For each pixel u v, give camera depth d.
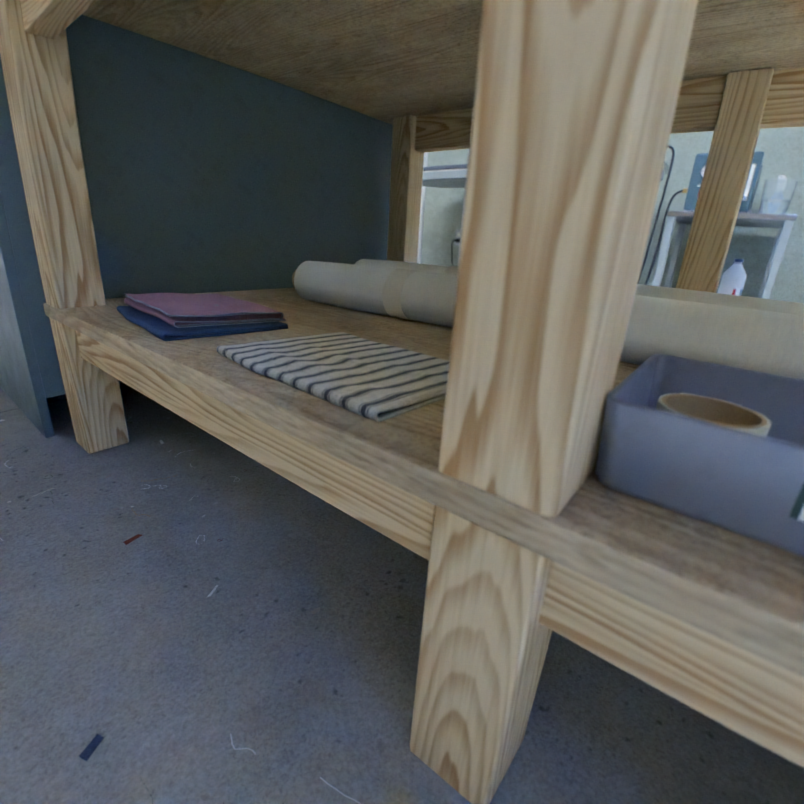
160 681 0.430
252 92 1.058
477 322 0.237
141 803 0.331
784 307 0.581
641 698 0.441
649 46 0.163
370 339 0.644
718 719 0.223
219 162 1.043
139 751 0.367
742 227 2.169
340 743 0.387
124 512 0.688
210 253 1.087
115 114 0.853
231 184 1.081
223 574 0.576
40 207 0.695
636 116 0.171
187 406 0.545
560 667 0.472
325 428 0.339
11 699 0.398
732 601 0.186
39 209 0.696
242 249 1.153
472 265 0.230
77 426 0.859
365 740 0.390
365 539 0.664
